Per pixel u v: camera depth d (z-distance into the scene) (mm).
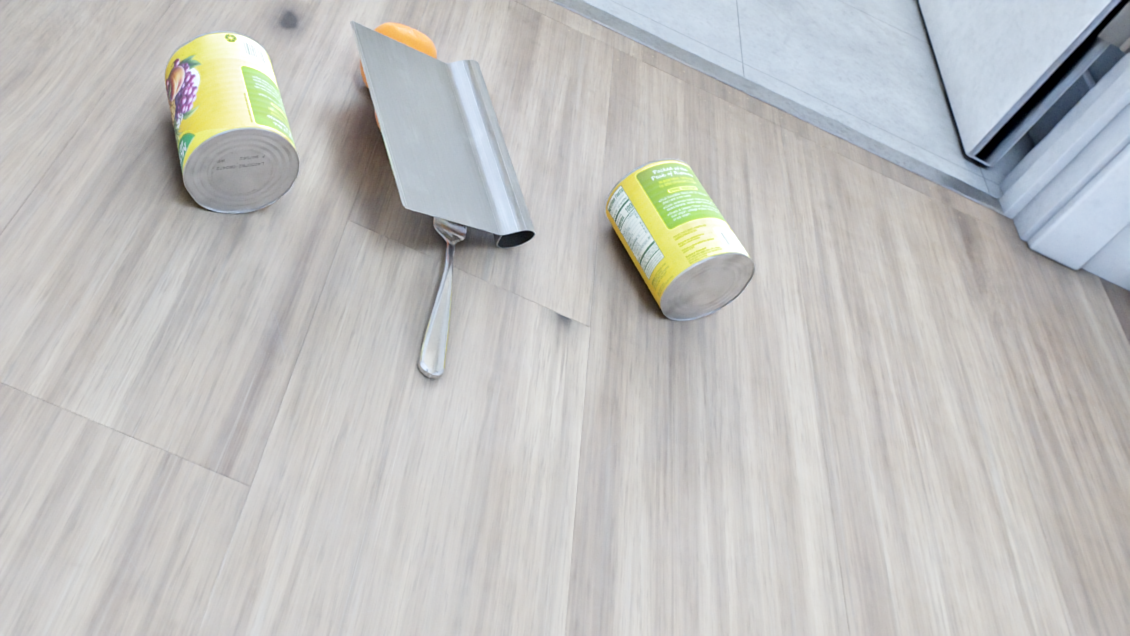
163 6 928
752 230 1032
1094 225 1186
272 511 632
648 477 762
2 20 838
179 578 583
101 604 558
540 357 804
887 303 1032
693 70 1213
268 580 601
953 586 801
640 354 849
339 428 691
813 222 1084
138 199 762
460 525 674
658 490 757
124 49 869
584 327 846
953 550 828
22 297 669
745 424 838
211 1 959
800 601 735
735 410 845
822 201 1120
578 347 827
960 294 1095
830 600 746
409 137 809
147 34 893
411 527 660
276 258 773
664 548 723
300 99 910
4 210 711
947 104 1416
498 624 636
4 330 648
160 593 573
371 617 609
